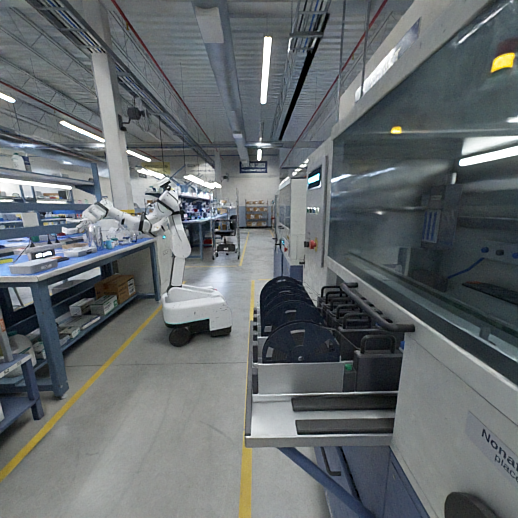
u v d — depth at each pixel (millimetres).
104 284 2873
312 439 514
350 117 686
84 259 1905
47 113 9238
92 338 2470
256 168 13748
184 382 1834
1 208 2272
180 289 2340
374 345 710
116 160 3676
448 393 361
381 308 532
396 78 465
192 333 2546
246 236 10611
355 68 6182
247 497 1110
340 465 793
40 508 1100
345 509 759
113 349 2273
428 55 384
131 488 1157
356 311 822
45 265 1582
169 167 13665
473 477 326
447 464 368
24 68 6529
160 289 3474
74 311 2619
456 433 349
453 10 338
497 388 280
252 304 3278
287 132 11930
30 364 1472
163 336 2492
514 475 275
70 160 11726
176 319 2220
